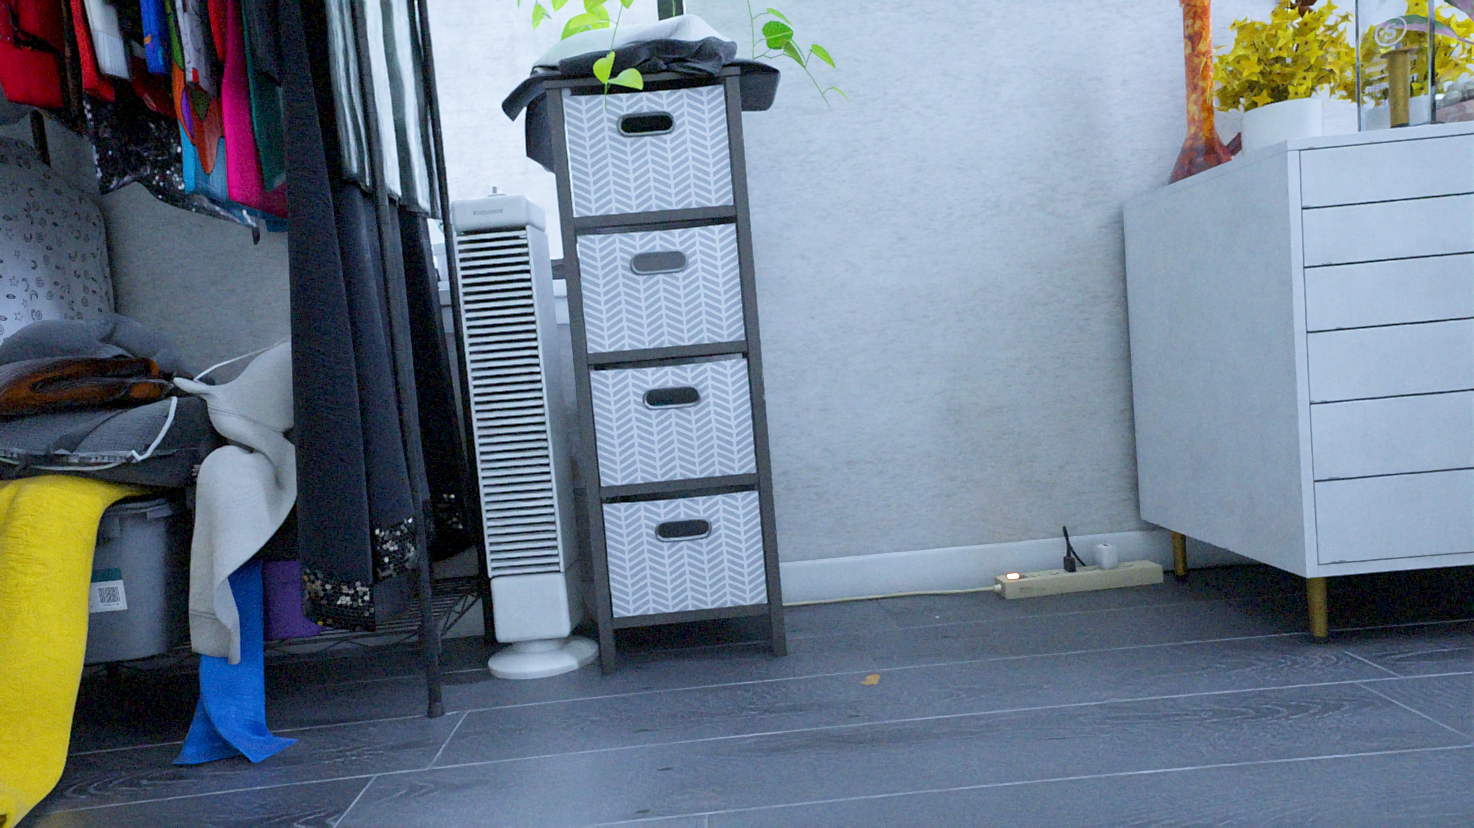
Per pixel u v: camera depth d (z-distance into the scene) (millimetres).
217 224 1701
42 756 1193
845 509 1775
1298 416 1279
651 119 1622
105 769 1269
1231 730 1083
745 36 1715
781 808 980
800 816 960
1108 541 1790
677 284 1433
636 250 1427
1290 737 1056
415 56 1612
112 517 1274
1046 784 987
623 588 1460
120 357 1393
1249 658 1306
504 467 1523
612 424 1444
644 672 1453
